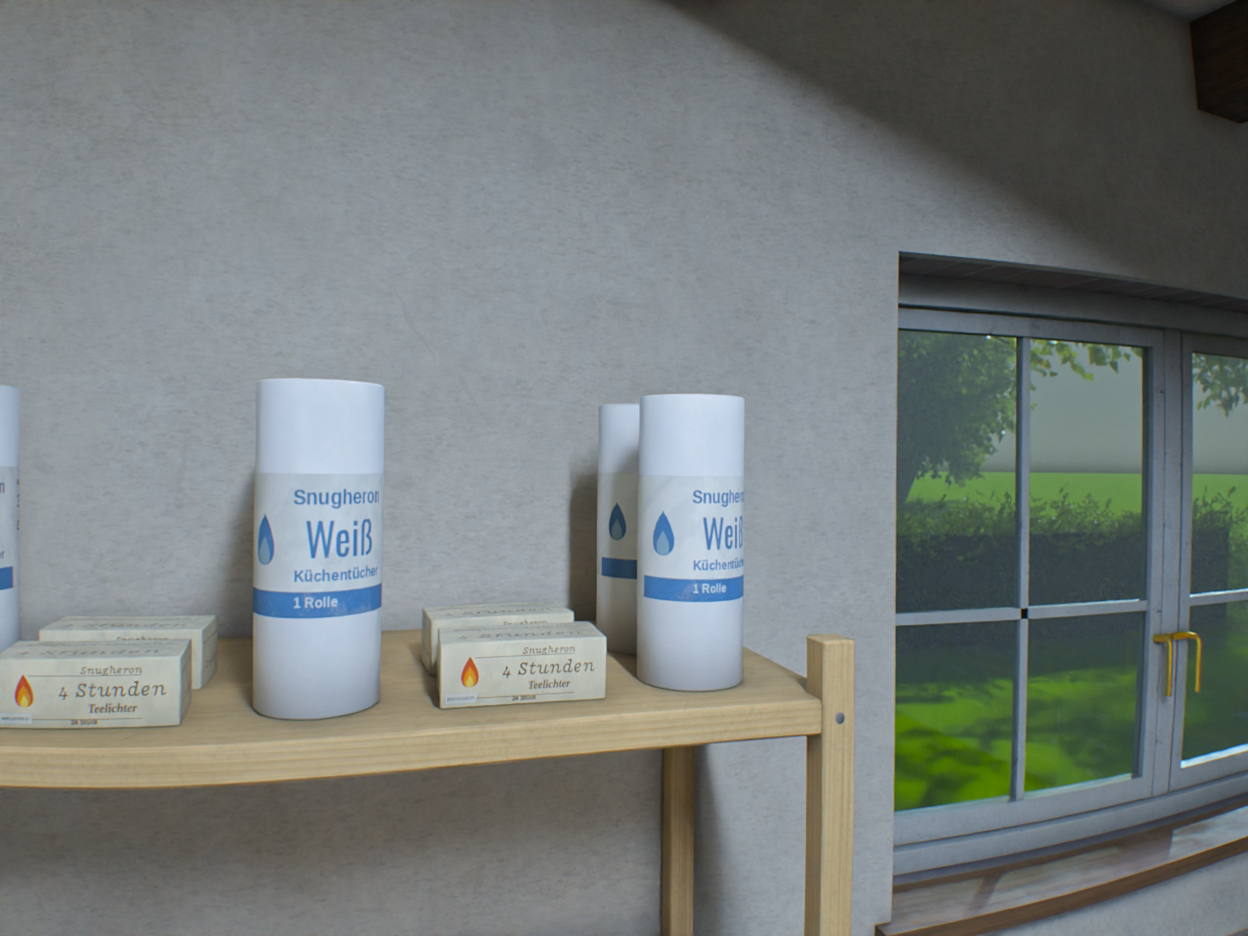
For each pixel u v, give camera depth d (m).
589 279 1.247
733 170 1.313
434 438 1.182
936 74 1.420
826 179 1.359
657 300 1.277
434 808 1.181
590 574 1.246
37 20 1.033
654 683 0.876
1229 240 1.626
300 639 0.755
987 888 1.495
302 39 1.134
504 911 1.209
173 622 0.876
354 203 1.153
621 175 1.261
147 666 0.721
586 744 0.773
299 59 1.133
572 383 1.239
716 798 1.302
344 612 0.768
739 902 1.313
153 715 0.722
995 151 1.453
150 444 1.080
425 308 1.179
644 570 0.889
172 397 1.088
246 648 1.033
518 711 0.789
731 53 1.313
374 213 1.160
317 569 0.757
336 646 0.765
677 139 1.287
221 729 0.726
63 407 1.050
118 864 1.063
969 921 1.395
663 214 1.280
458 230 1.192
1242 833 1.621
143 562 1.077
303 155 1.134
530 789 1.220
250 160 1.115
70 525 1.052
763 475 1.327
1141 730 1.781
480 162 1.201
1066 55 1.503
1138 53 1.558
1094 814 1.715
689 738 0.802
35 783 0.643
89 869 1.052
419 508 1.176
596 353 1.249
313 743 0.706
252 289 1.116
